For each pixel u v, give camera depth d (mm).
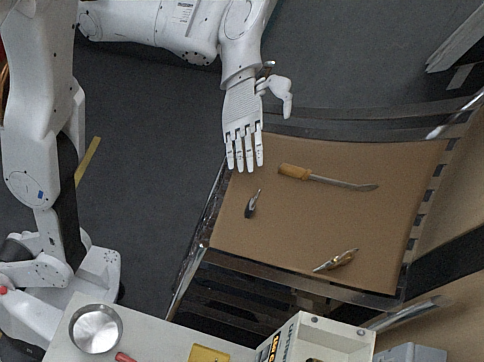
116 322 1017
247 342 1310
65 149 965
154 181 2309
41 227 1182
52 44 684
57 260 1310
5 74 1988
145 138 2444
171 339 1010
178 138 2432
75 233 1270
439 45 2491
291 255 861
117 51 2733
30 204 1041
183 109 2525
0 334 1964
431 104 984
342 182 907
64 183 1003
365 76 2491
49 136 829
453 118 1007
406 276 830
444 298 732
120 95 2600
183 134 2443
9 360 1908
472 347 698
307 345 587
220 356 984
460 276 786
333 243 868
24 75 753
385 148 954
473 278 761
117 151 2413
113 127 2493
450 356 719
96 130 2489
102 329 1016
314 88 2506
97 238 2169
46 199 980
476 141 969
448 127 957
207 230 898
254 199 883
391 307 805
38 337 1594
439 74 2427
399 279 828
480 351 686
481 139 961
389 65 2495
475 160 933
